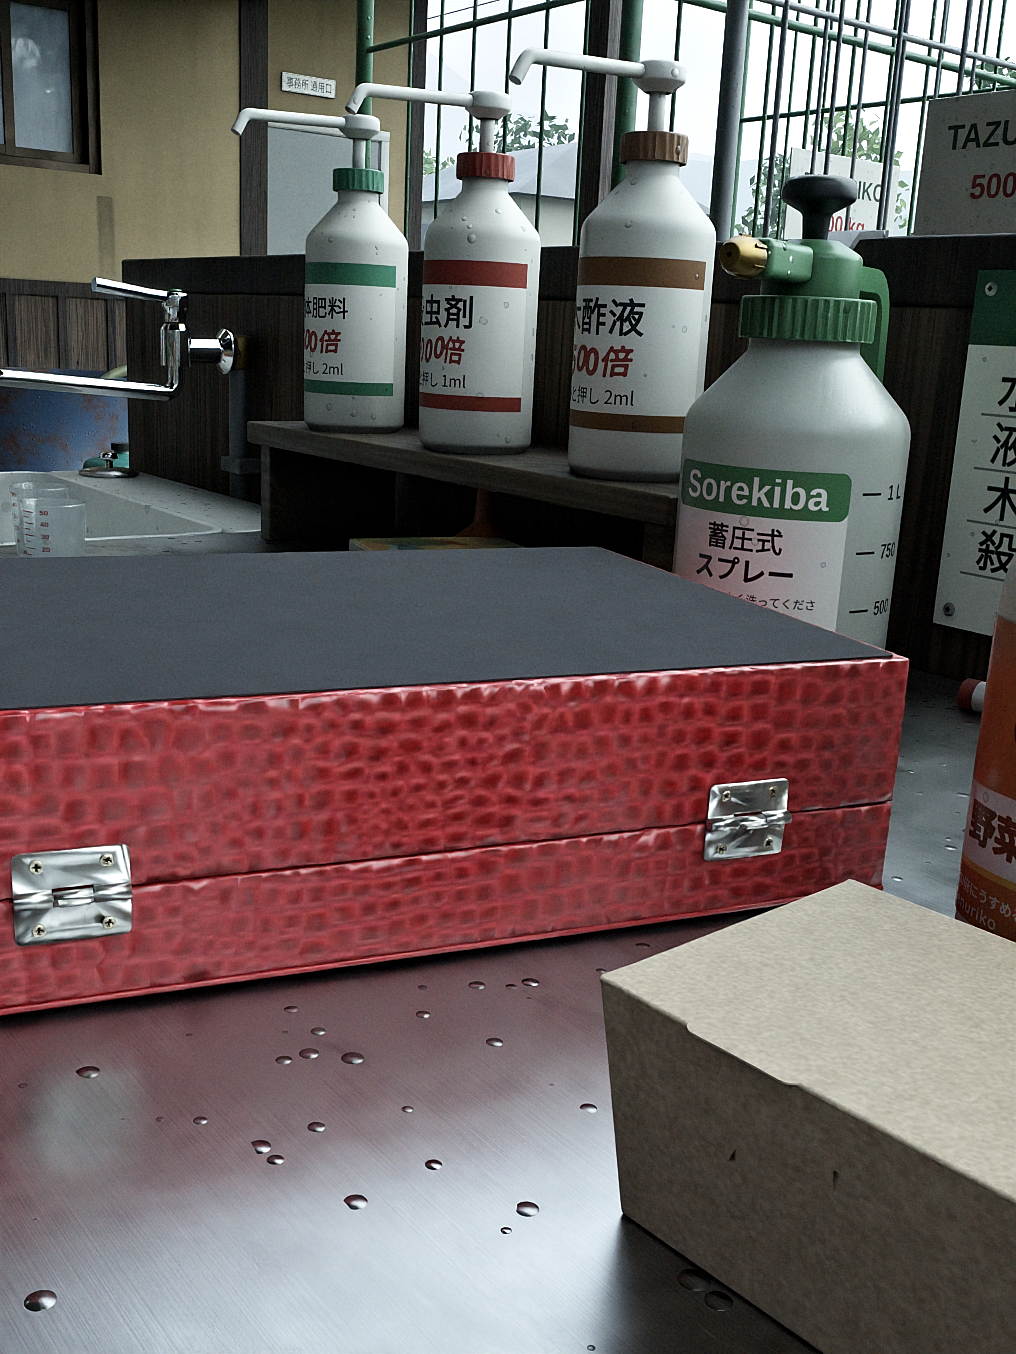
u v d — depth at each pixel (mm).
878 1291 239
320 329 1058
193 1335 252
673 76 778
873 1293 240
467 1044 359
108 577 517
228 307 1476
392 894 395
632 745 414
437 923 403
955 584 778
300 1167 304
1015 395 734
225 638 427
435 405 943
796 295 638
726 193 1549
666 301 785
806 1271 252
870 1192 235
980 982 284
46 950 359
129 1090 330
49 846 352
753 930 305
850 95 1738
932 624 800
